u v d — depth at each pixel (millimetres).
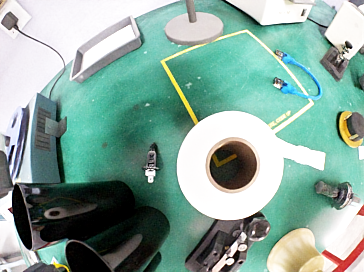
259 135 103
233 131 108
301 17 178
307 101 155
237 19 235
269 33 208
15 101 277
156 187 166
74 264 51
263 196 87
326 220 93
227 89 188
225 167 158
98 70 259
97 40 293
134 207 162
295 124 151
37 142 168
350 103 128
